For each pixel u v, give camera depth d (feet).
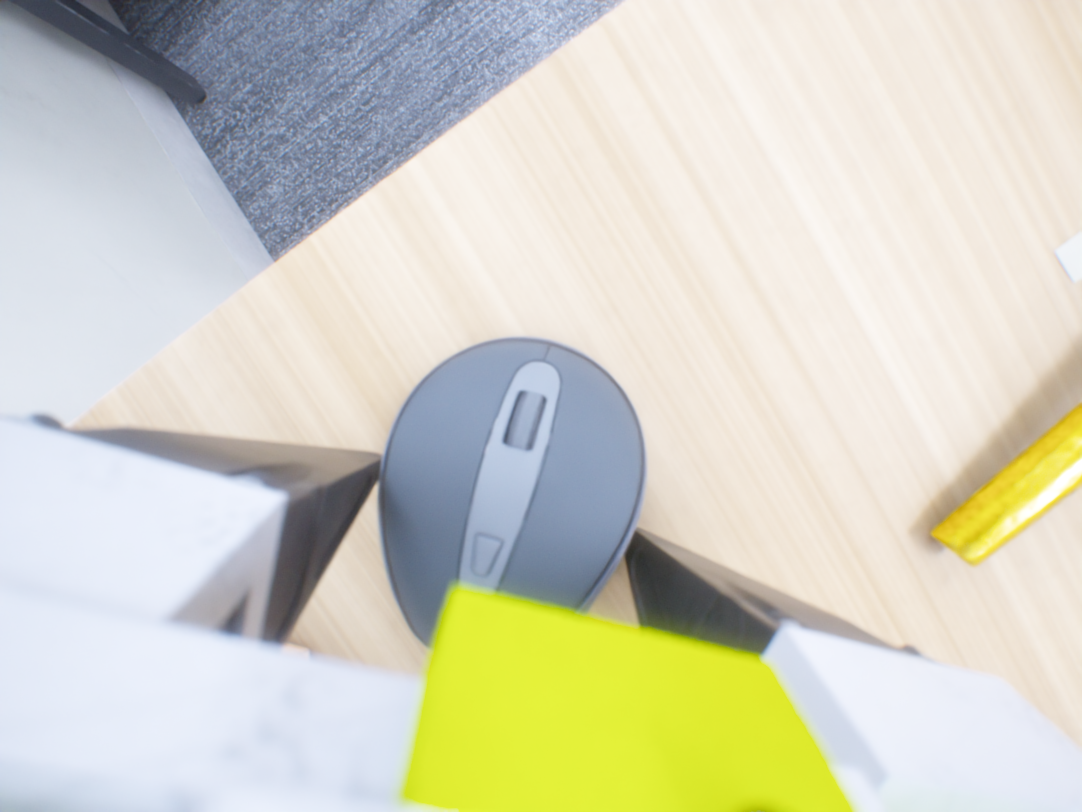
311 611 0.487
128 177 2.255
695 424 0.415
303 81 2.815
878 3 0.351
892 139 0.364
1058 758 0.181
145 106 2.674
